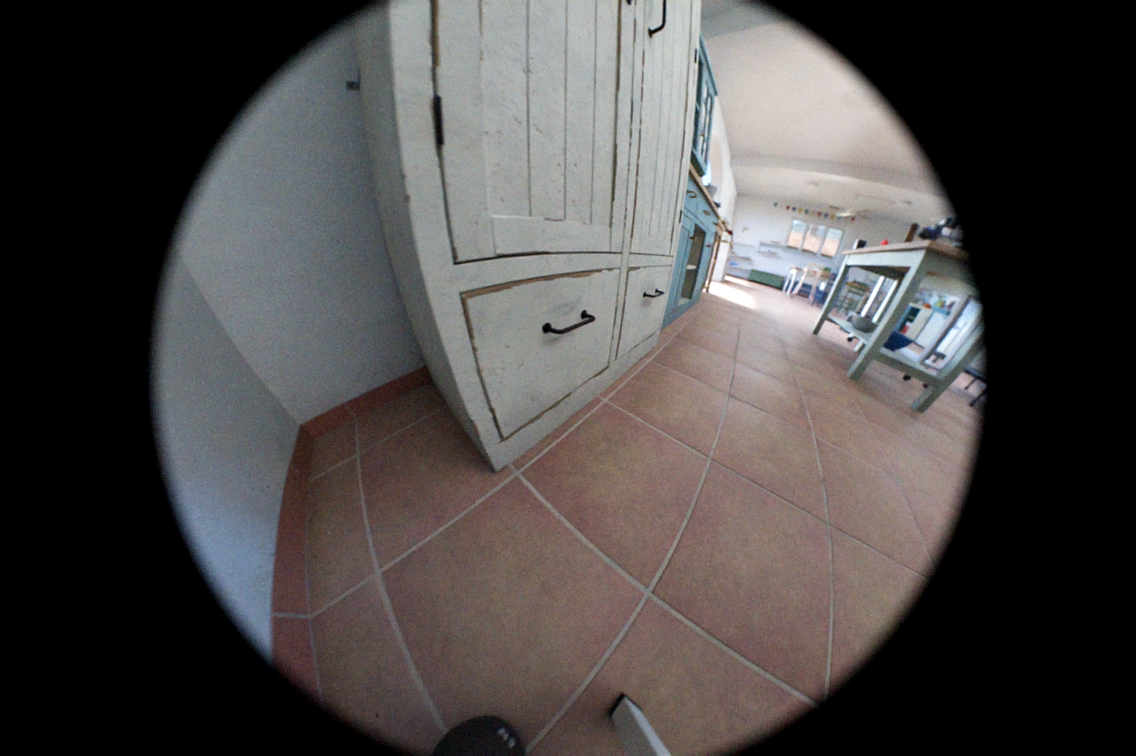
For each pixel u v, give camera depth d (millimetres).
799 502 318
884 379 738
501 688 131
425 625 183
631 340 702
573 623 211
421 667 134
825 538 236
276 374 320
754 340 1128
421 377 683
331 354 428
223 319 192
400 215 183
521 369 367
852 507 264
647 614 214
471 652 165
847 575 166
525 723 98
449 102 115
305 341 362
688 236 950
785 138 1664
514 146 188
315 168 228
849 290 2598
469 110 131
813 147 1544
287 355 333
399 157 120
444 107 116
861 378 752
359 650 125
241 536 113
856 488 296
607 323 529
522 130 182
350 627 146
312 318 361
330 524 270
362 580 210
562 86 173
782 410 584
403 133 108
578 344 469
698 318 1422
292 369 351
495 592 243
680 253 949
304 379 383
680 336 1109
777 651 124
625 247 449
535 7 87
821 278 3103
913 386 650
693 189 770
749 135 1952
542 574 274
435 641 167
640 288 596
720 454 466
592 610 226
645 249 527
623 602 234
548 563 290
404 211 162
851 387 680
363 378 524
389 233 314
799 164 2022
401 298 535
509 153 189
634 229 445
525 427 448
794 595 180
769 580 214
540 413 470
